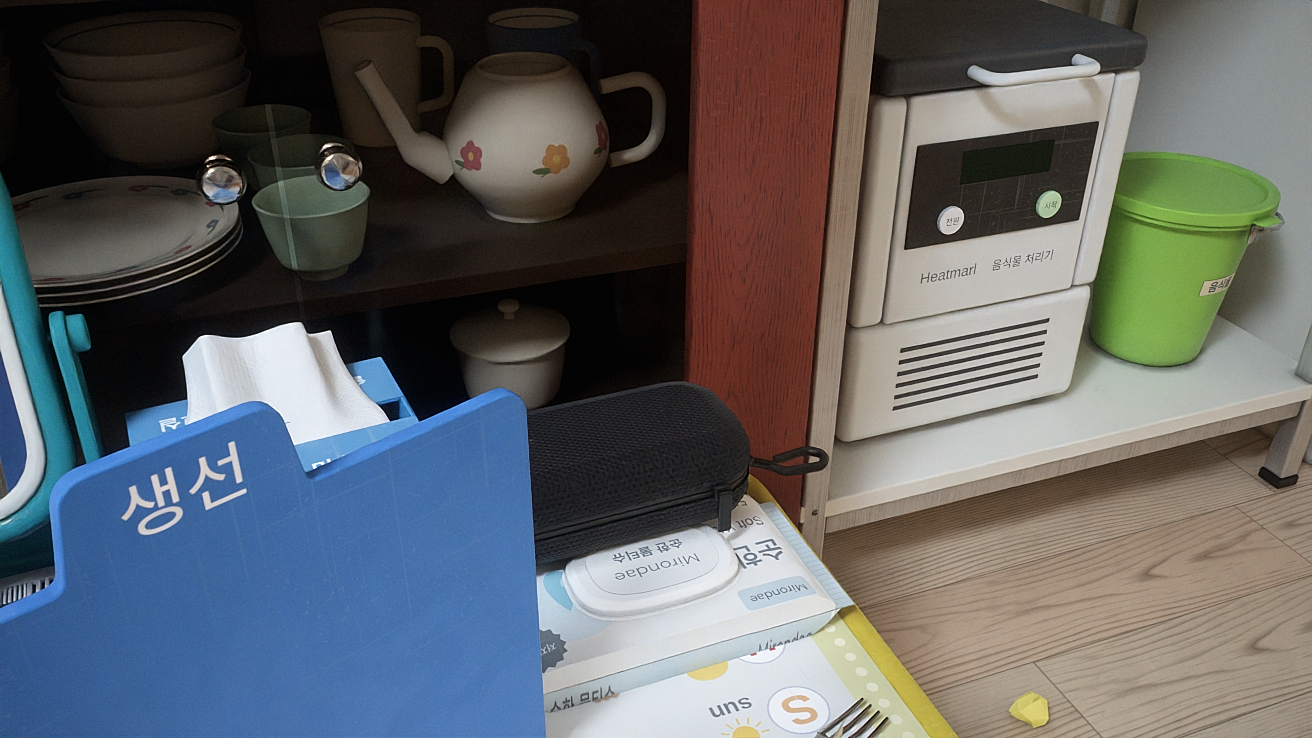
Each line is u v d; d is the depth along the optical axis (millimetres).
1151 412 1091
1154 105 1365
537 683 510
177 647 365
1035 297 1022
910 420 1030
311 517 384
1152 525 1147
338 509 391
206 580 363
